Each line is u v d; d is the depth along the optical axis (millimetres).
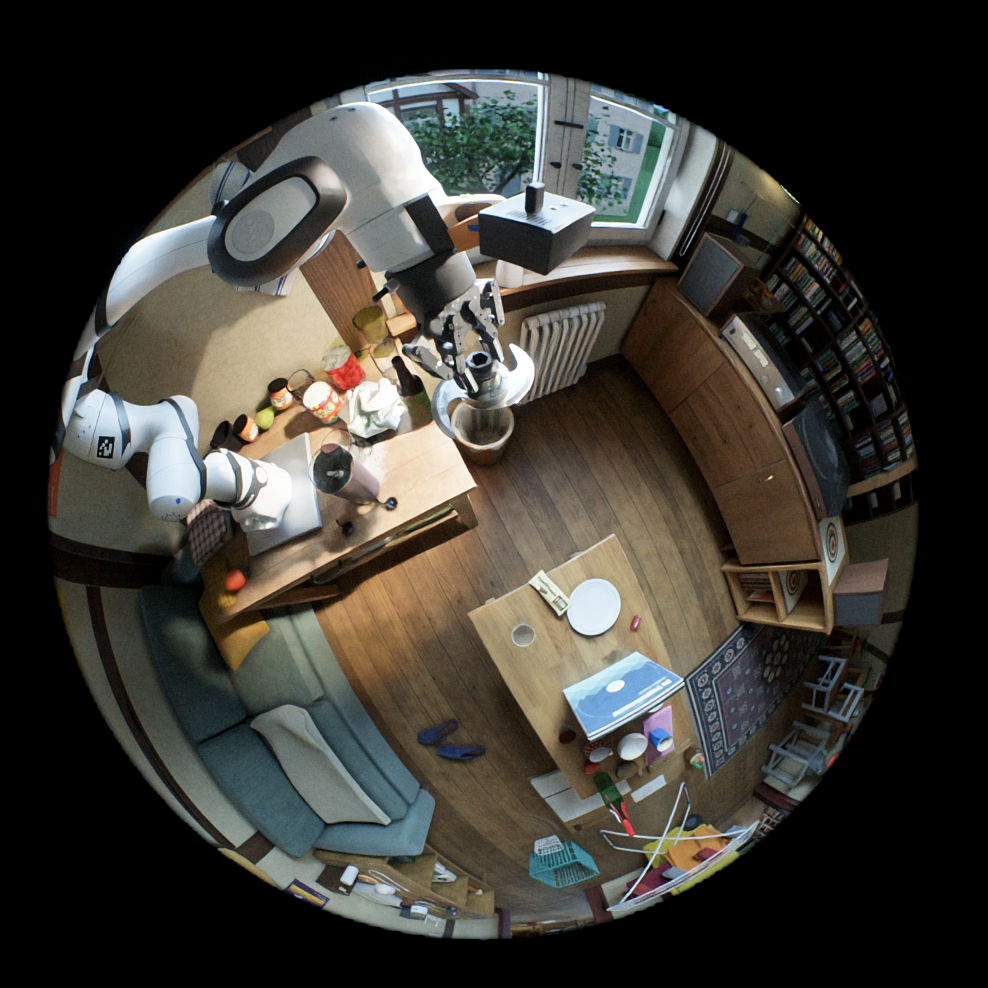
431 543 1420
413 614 1352
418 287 185
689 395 1094
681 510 1408
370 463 642
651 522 1402
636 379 1583
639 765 743
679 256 719
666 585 1330
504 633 904
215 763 424
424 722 1225
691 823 743
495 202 125
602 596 907
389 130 54
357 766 802
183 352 337
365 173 81
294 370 647
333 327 597
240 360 491
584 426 1521
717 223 480
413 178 100
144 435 214
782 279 681
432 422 657
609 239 727
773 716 1004
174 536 819
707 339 807
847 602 413
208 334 360
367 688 1269
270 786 588
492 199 122
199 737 452
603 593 909
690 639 1254
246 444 676
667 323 960
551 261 112
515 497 1453
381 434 656
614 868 739
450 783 1125
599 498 1438
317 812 631
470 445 1193
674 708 797
